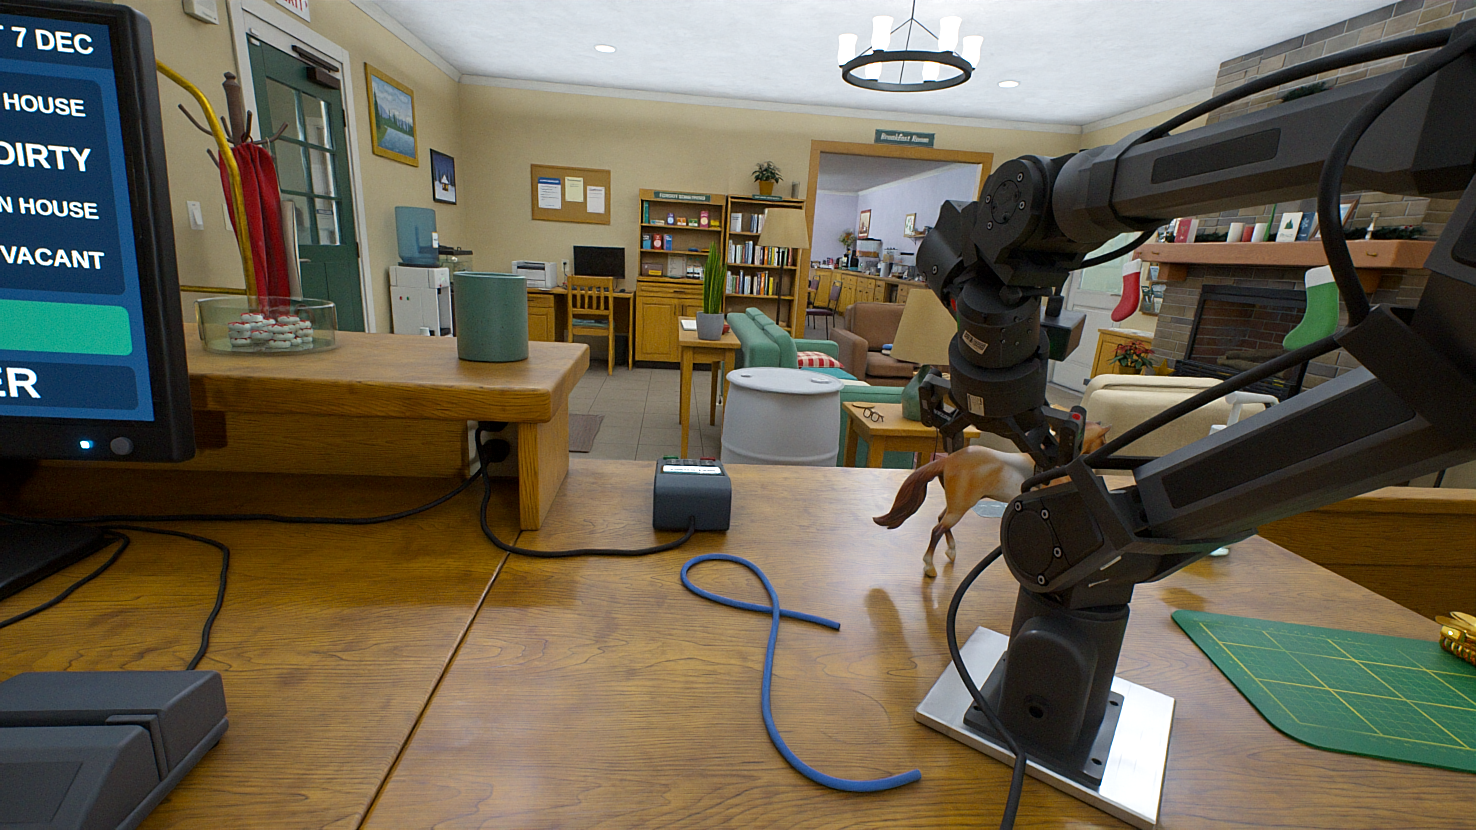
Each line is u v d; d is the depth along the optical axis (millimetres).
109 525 641
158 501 709
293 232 2843
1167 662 527
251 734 398
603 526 713
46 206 470
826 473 931
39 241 474
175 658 462
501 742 401
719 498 698
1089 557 366
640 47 4943
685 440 3554
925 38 4357
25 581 533
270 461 808
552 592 574
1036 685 400
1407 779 420
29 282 478
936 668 500
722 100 6396
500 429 788
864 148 6648
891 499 846
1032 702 397
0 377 487
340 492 761
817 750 410
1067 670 387
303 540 642
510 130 6358
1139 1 3597
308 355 728
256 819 342
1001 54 4600
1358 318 244
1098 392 2384
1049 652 391
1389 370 241
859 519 775
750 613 560
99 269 480
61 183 469
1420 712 483
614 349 6581
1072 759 396
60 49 455
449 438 818
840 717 440
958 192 9676
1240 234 4134
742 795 373
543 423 694
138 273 483
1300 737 448
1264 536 955
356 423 804
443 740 401
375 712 421
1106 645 405
